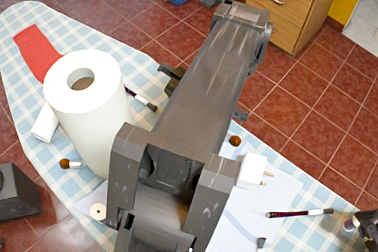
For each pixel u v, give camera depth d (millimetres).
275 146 1573
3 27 738
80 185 509
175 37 1996
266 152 602
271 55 1986
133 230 216
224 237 482
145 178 233
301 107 1750
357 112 1762
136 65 707
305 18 1697
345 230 498
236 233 489
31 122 574
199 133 222
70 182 509
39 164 519
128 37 1954
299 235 492
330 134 1648
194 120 231
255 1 1879
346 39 2180
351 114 1749
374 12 2469
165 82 686
